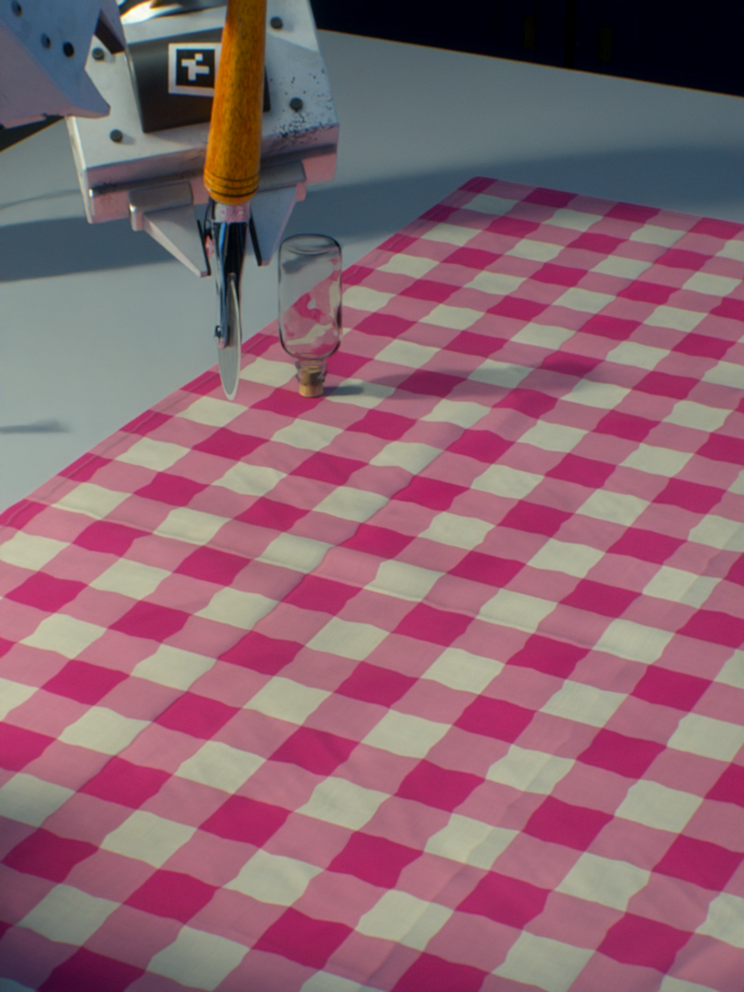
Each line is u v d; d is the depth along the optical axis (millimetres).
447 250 1811
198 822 1188
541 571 1400
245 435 1548
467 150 1996
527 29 4172
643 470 1508
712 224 1856
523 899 1136
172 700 1282
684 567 1404
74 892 1138
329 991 1079
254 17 1137
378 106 2089
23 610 1362
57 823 1187
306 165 1239
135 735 1254
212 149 1182
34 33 1027
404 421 1566
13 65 1030
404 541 1430
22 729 1258
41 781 1218
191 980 1085
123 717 1268
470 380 1619
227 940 1108
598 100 2103
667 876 1151
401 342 1670
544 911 1128
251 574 1393
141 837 1178
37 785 1215
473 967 1093
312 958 1097
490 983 1084
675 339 1675
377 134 2029
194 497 1477
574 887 1144
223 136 1173
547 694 1288
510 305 1724
